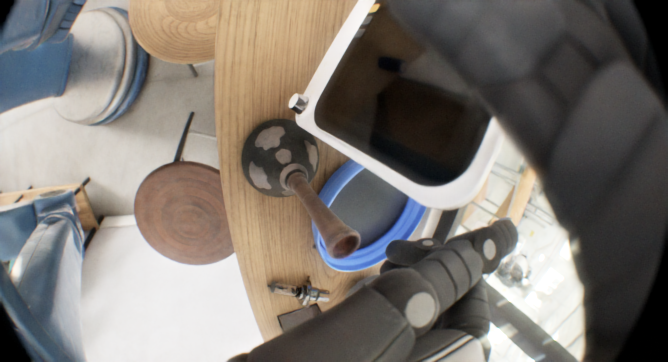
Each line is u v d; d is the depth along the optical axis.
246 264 0.235
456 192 0.075
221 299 0.665
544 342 0.116
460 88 0.079
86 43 0.384
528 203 4.391
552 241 3.233
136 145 0.877
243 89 0.165
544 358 0.094
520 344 0.148
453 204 0.075
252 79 0.165
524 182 0.995
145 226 0.405
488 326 0.054
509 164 3.490
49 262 0.052
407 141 0.094
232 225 0.208
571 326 1.328
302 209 0.239
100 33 0.409
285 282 0.276
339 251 0.101
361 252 0.302
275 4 0.146
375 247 0.310
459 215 0.313
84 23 0.333
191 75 0.900
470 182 0.072
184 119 0.967
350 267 0.279
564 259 3.064
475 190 0.070
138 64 0.655
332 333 0.052
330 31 0.175
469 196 0.071
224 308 0.631
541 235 3.943
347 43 0.160
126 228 0.873
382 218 0.301
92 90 0.484
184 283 0.686
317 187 0.236
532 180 1.220
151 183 0.384
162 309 0.538
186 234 0.469
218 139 0.172
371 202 0.274
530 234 4.135
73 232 0.134
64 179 0.643
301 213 0.240
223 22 0.135
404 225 0.316
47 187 0.500
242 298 0.691
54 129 0.524
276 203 0.221
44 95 0.259
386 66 0.116
